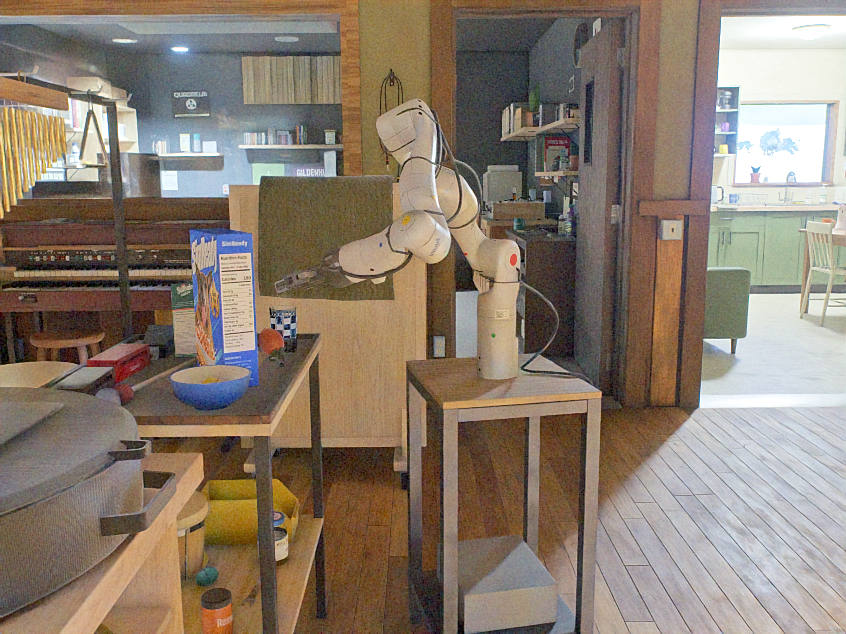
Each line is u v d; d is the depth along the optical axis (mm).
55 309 3389
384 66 3873
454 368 1967
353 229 2993
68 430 980
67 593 838
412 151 1483
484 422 3937
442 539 1731
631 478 3191
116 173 1979
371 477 3222
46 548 807
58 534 819
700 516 2829
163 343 1851
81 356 3340
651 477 3200
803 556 2526
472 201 1705
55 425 1000
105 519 869
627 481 3160
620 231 4118
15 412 995
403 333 3113
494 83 8328
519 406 1712
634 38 3875
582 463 1787
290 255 3006
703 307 4070
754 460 3382
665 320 4098
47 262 3623
